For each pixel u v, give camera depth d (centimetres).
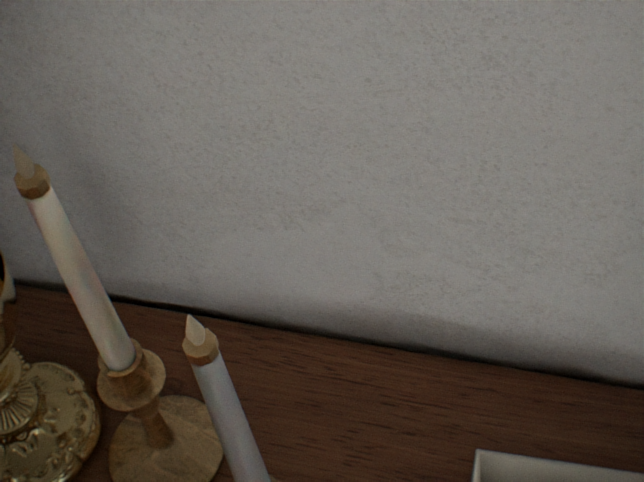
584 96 66.8
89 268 69.2
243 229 86.6
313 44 68.6
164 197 85.6
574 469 80.5
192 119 77.2
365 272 87.4
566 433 88.0
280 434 89.7
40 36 74.0
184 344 59.7
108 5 70.1
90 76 76.1
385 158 75.7
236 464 69.2
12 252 97.9
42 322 97.7
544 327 87.8
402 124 72.6
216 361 60.5
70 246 66.6
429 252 83.3
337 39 67.8
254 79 72.4
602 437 87.6
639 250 77.3
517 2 62.2
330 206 81.6
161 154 81.3
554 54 64.7
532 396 90.2
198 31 70.1
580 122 68.6
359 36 67.2
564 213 76.0
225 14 68.3
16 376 83.2
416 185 77.3
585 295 83.0
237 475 70.6
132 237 91.3
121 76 75.3
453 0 63.2
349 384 92.0
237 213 85.1
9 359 84.0
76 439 88.2
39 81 77.8
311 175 79.2
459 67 67.3
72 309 98.3
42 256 97.3
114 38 72.4
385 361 93.0
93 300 70.8
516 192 75.4
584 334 87.2
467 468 86.8
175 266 93.4
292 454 88.5
